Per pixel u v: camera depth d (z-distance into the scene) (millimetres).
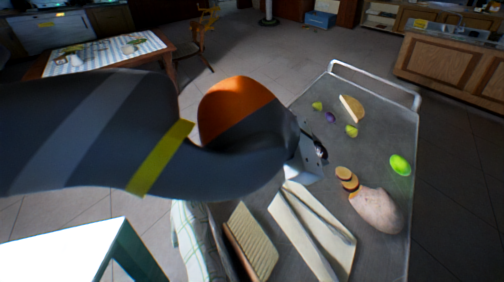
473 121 1381
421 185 961
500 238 773
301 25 3730
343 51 2552
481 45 1334
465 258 718
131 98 180
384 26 3459
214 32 3240
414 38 1665
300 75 1953
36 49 2149
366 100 785
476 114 1450
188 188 160
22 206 853
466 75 1466
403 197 449
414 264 701
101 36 2590
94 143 149
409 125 660
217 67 2087
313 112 714
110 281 653
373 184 475
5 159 125
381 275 333
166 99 199
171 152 163
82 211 839
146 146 161
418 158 1101
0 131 127
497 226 810
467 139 1231
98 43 1499
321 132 626
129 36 1650
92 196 895
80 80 176
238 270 336
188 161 165
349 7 3433
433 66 1611
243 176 176
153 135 167
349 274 334
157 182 155
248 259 337
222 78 1878
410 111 725
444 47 1522
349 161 532
